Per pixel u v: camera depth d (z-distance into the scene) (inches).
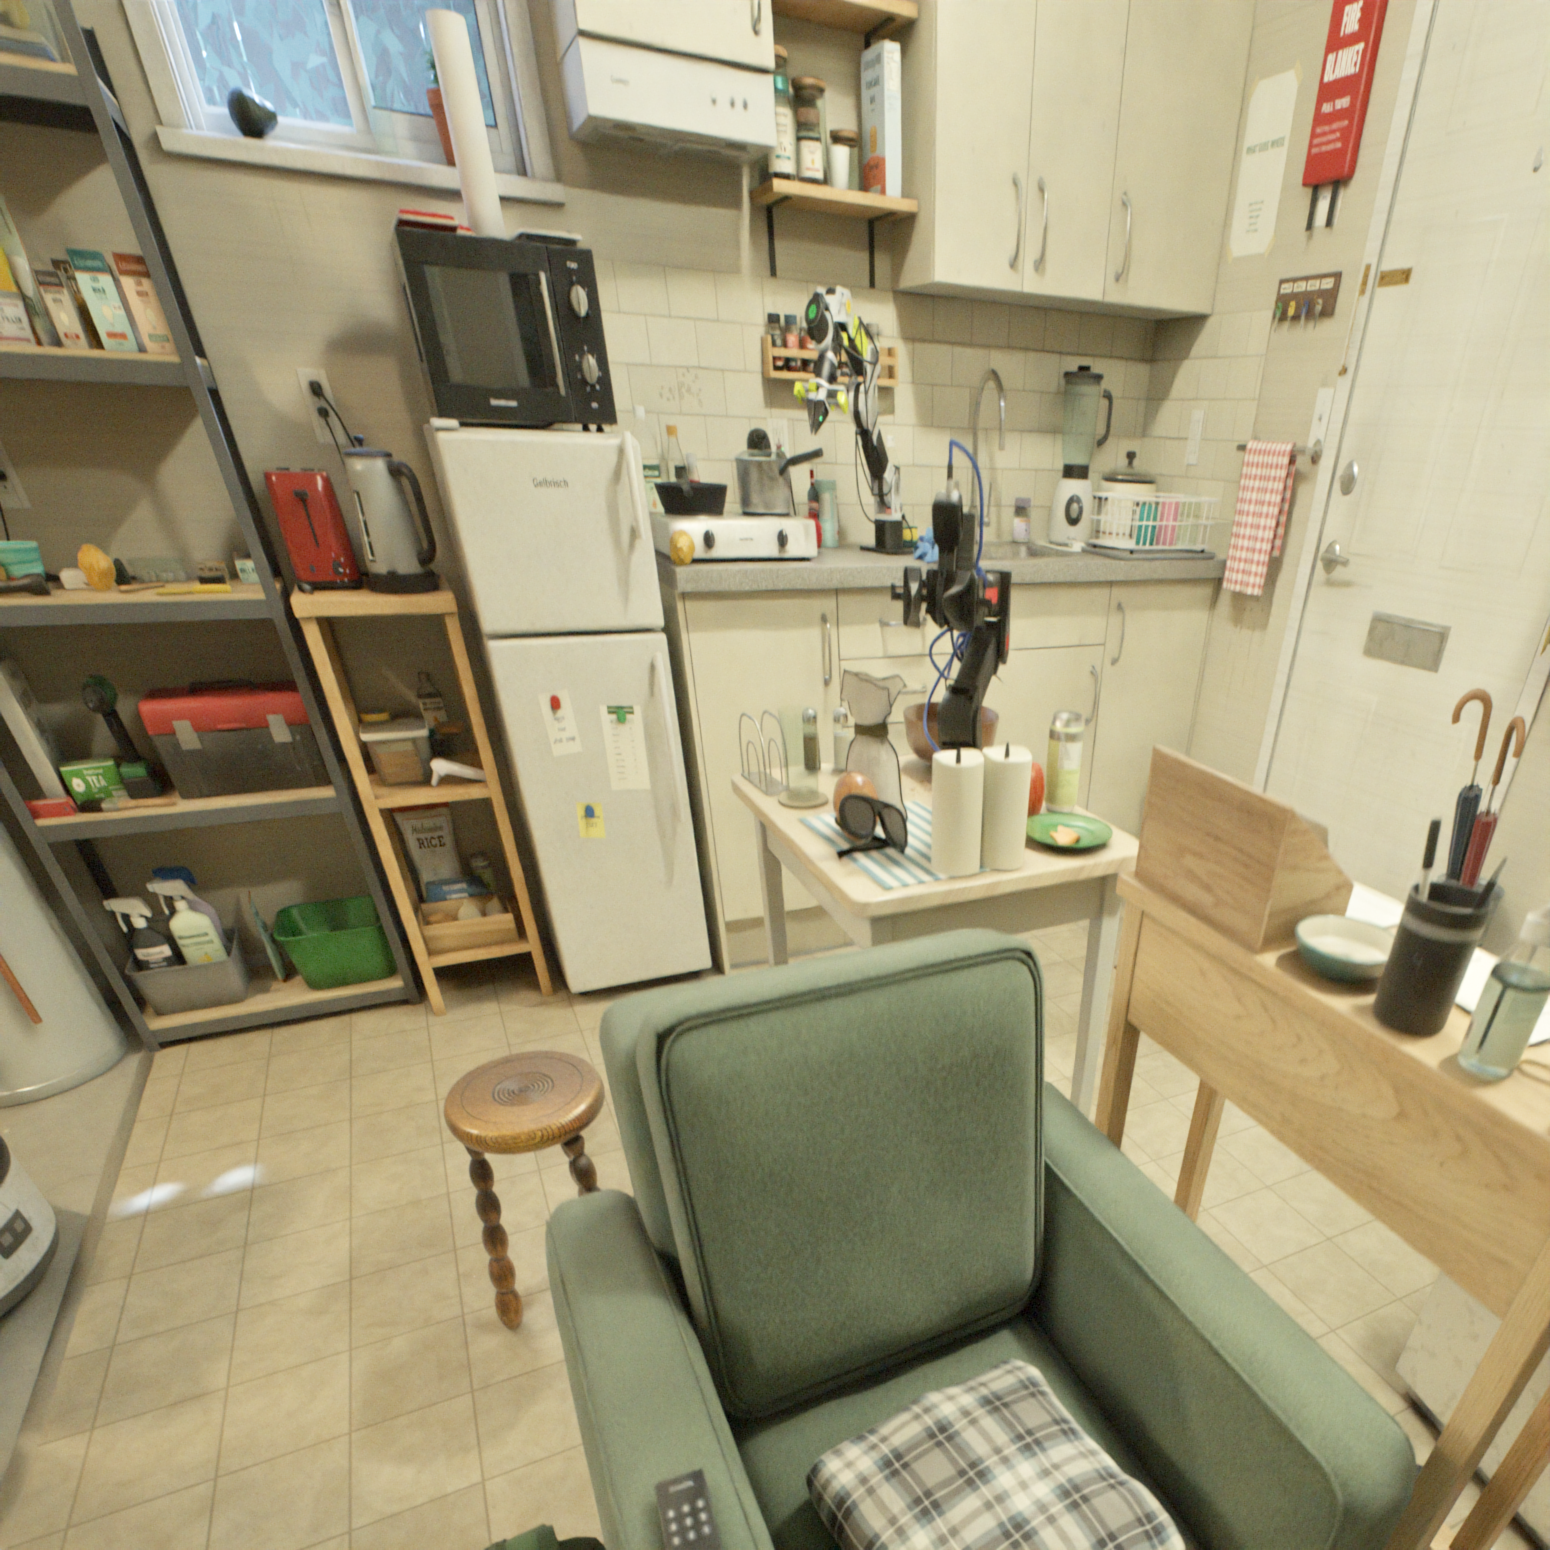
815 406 90.80
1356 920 38.29
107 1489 58.90
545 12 80.60
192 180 76.56
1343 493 100.07
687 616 92.59
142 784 88.54
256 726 89.39
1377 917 41.71
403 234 72.68
